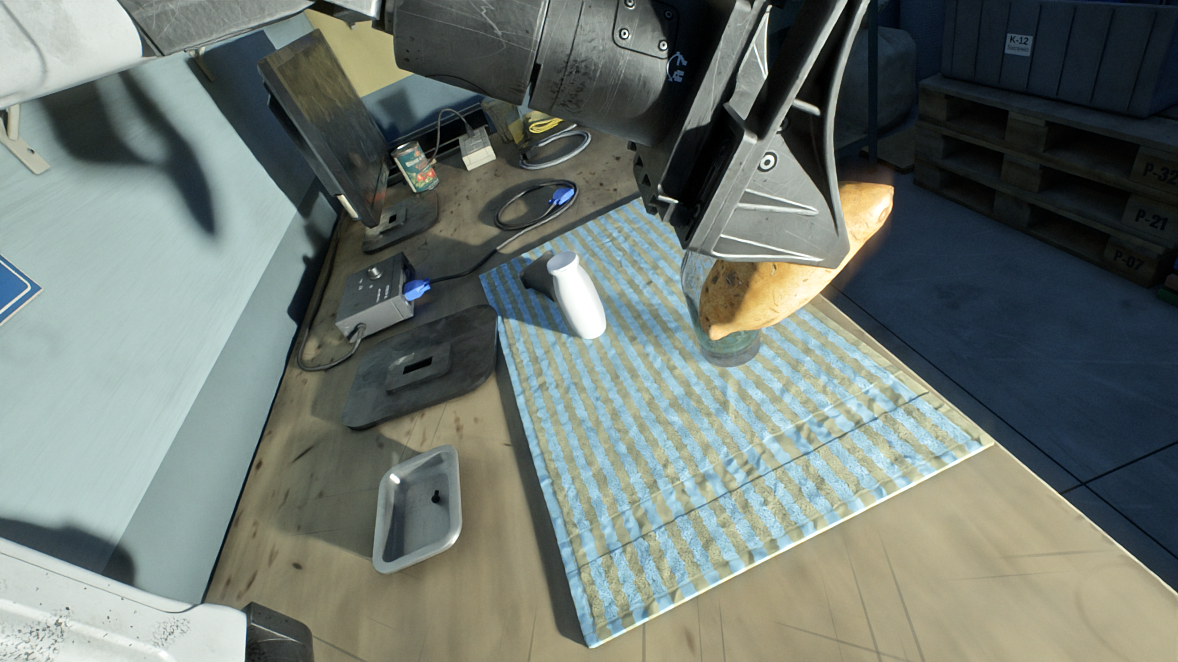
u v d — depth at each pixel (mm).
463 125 1971
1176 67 1146
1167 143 1133
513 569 433
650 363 552
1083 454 1091
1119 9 1160
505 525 467
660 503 428
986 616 308
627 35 179
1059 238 1512
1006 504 348
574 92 190
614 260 726
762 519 390
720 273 279
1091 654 281
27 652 200
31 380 459
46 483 436
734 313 277
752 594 358
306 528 547
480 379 615
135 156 706
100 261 580
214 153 897
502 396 598
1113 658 277
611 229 794
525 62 181
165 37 136
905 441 398
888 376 445
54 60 131
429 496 519
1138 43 1154
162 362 603
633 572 393
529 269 725
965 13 1511
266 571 521
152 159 737
